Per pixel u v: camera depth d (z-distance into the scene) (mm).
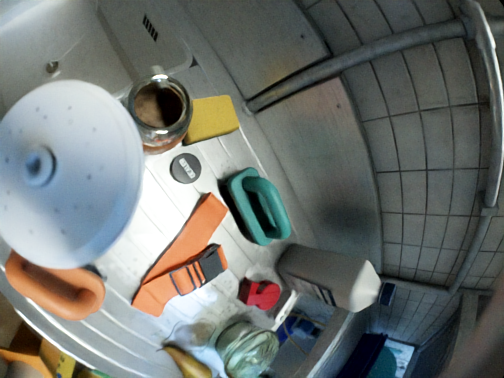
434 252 237
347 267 287
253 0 186
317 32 183
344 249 433
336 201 358
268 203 269
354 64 170
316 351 331
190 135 250
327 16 161
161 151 191
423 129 167
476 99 76
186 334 273
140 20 270
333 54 199
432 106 138
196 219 286
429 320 312
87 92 58
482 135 88
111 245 75
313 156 331
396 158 227
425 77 124
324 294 307
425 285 262
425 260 264
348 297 252
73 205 57
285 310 375
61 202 53
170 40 273
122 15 284
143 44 326
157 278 233
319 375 330
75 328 162
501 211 82
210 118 267
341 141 269
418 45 95
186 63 279
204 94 306
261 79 293
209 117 266
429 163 184
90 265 197
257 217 317
